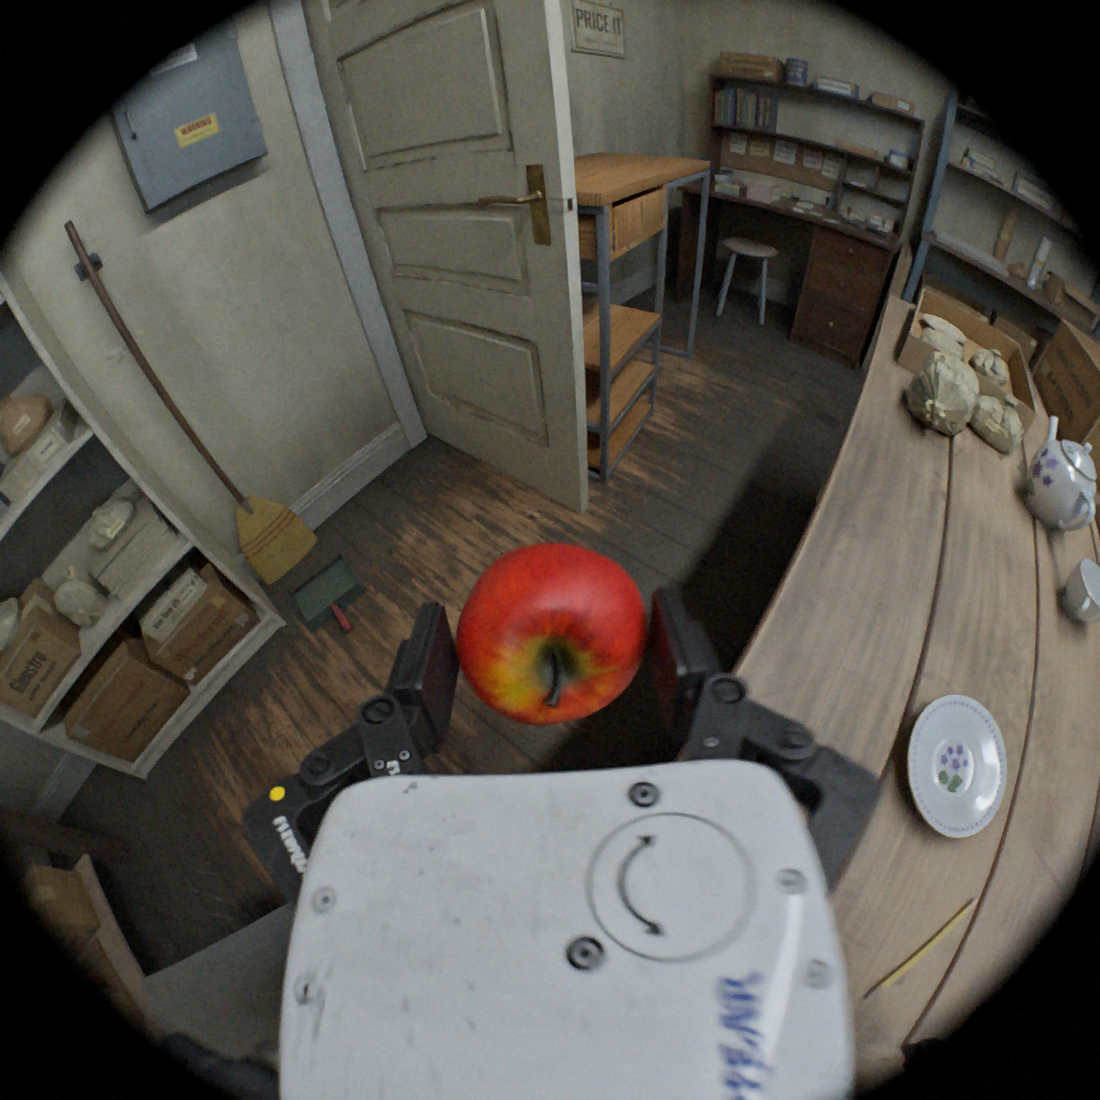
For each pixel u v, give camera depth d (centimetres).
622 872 6.2
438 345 133.8
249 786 104.6
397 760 9.4
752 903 5.4
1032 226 91.6
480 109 60.8
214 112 50.2
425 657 12.2
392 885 6.1
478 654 13.5
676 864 6.2
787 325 225.1
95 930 54.1
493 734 112.0
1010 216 95.2
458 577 141.4
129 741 96.3
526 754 108.3
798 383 189.1
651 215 101.1
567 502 150.5
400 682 11.3
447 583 140.4
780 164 172.9
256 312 101.4
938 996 15.3
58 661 70.3
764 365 198.8
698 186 182.5
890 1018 15.8
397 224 101.2
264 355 111.1
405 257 110.4
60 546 78.7
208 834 94.9
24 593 68.9
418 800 7.8
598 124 148.4
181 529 91.4
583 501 146.6
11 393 51.0
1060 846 18.4
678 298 240.5
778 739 9.5
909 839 25.2
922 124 92.5
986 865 21.2
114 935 55.8
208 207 71.4
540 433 134.8
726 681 11.0
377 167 86.7
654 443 169.2
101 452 81.3
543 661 13.8
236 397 110.6
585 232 90.1
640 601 14.7
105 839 80.8
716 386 189.3
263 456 128.6
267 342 109.6
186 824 96.0
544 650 13.9
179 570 105.1
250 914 81.8
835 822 7.6
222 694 122.3
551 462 139.8
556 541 146.0
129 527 84.5
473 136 67.3
